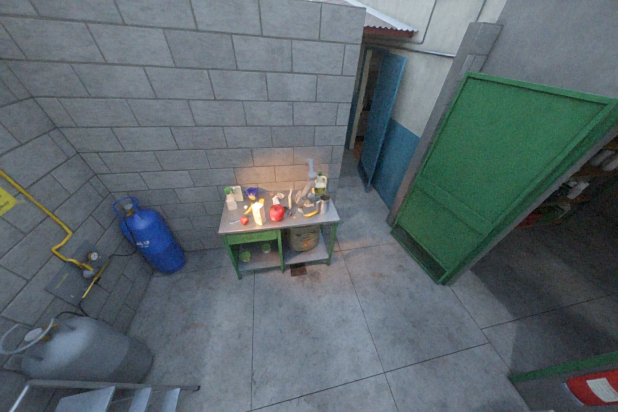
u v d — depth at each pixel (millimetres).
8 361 1077
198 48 1316
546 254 2960
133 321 1943
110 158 1649
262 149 1870
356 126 4788
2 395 1044
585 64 1209
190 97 1485
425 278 2519
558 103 1265
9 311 1099
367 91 5427
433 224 2326
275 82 1534
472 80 1653
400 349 1923
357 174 4293
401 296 2321
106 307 1692
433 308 2242
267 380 1687
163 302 2092
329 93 1668
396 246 2876
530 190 1469
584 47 1207
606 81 1140
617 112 1112
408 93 2747
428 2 2284
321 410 1575
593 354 2006
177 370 1695
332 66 1543
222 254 2575
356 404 1615
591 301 2441
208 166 1871
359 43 1482
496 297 2394
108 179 1759
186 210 2148
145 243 1917
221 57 1371
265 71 1476
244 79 1481
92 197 1659
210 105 1547
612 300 2471
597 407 1292
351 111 4701
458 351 1948
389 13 2988
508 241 3107
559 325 2198
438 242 2320
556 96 1265
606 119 1151
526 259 2863
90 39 1191
